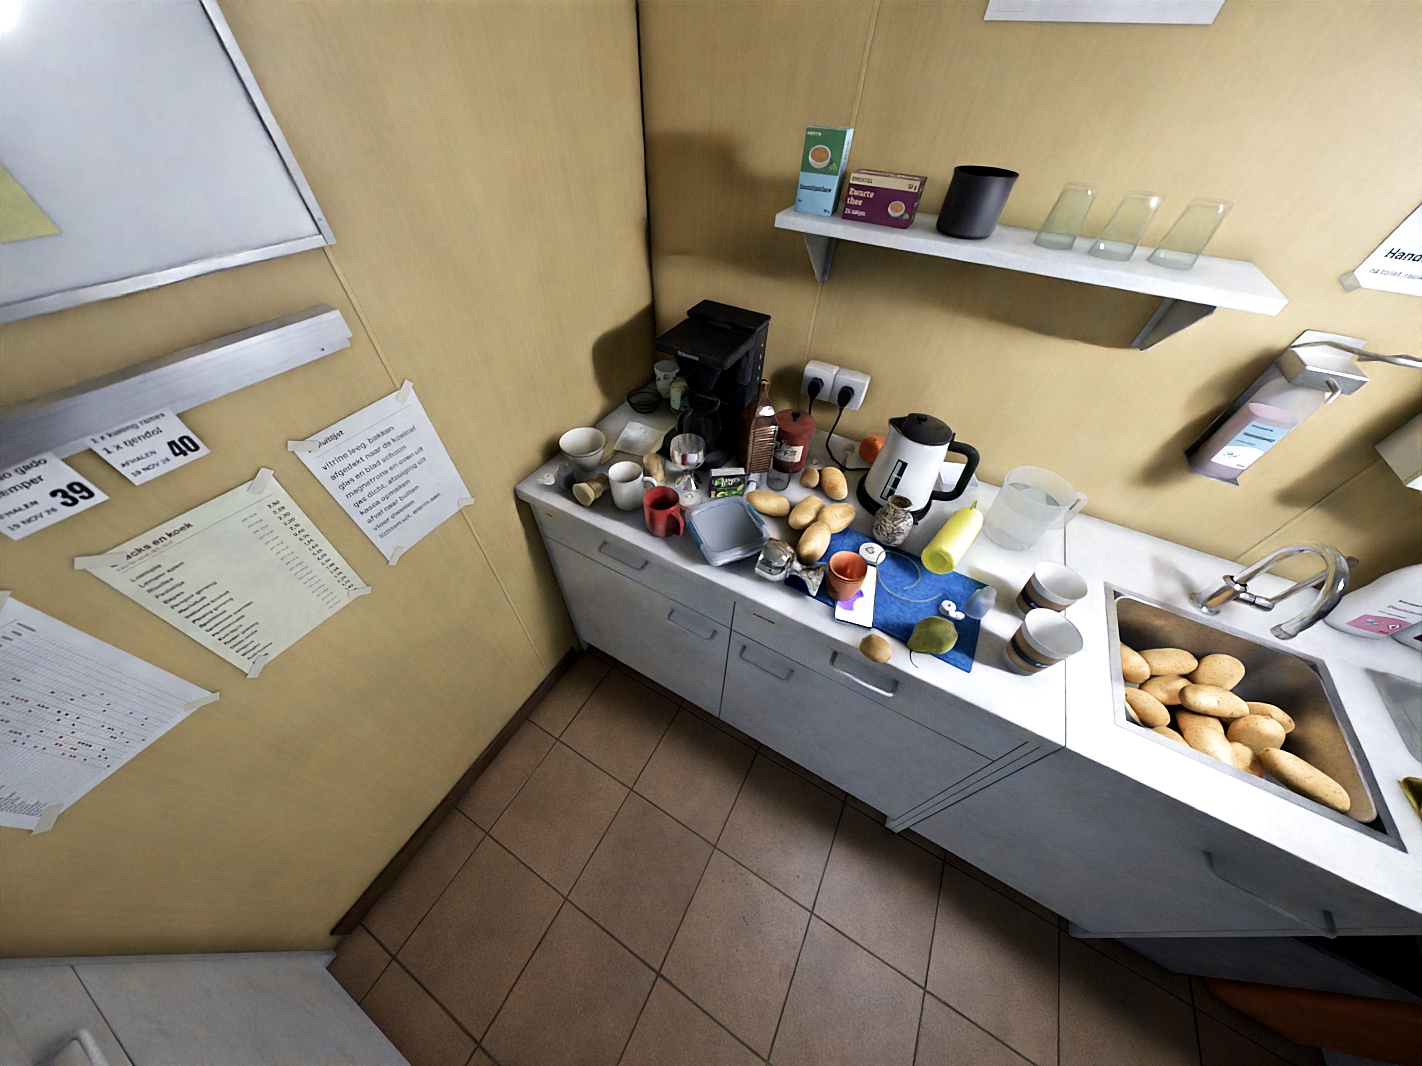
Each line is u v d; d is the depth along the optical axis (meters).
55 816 0.607
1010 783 0.930
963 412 1.117
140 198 0.476
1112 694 0.805
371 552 0.866
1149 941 1.155
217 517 0.640
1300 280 0.731
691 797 1.458
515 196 0.850
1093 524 1.104
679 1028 1.114
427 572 0.999
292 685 0.828
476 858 1.332
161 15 0.446
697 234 1.161
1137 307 0.844
